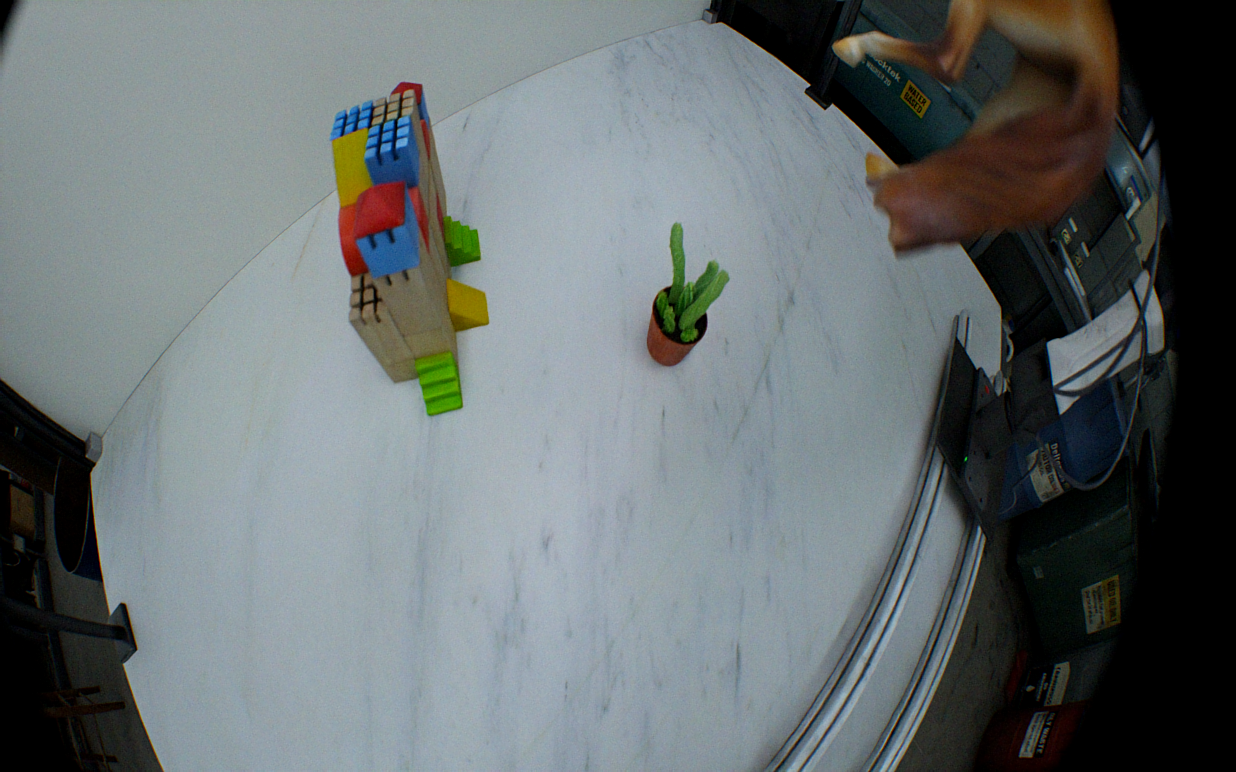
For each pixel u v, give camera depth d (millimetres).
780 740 216
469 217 448
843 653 247
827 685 231
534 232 441
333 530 293
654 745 227
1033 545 619
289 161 388
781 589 283
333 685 229
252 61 273
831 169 545
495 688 248
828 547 297
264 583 259
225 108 278
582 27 586
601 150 509
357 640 253
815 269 442
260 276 407
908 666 223
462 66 493
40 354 139
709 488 327
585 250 433
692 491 326
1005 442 244
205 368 347
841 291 430
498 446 338
